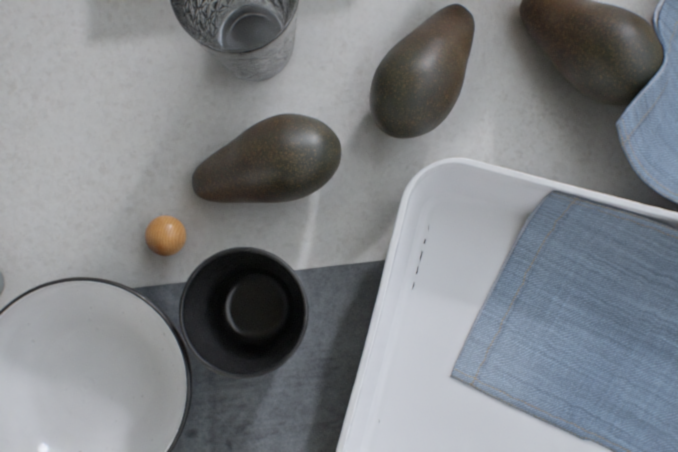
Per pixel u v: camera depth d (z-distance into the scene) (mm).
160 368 602
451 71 564
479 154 622
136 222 621
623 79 558
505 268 609
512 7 626
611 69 556
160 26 626
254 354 583
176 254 620
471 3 626
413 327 611
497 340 608
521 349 607
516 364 607
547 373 607
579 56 568
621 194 620
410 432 608
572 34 570
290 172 553
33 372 603
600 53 557
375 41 625
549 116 623
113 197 622
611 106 623
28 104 625
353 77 624
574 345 607
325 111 623
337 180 622
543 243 605
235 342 602
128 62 625
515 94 623
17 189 622
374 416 608
